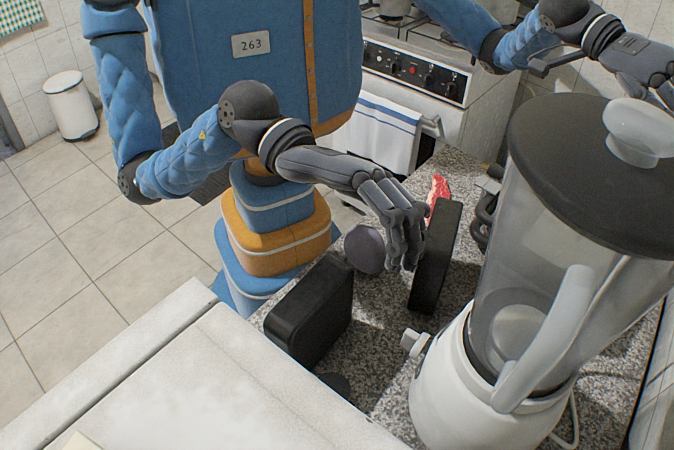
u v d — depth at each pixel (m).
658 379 0.483
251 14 0.656
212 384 0.231
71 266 1.669
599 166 0.210
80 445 0.176
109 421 0.209
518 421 0.350
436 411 0.401
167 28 0.637
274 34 0.697
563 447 0.435
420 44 1.275
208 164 0.528
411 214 0.395
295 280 0.619
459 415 0.377
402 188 0.428
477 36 0.782
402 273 0.636
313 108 0.827
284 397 0.228
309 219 1.104
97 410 0.213
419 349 0.465
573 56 0.506
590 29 0.473
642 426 0.446
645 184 0.201
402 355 0.541
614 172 0.206
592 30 0.469
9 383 1.270
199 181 0.583
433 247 0.504
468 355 0.366
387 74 1.369
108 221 1.866
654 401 0.455
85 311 1.519
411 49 1.256
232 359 0.243
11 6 1.794
